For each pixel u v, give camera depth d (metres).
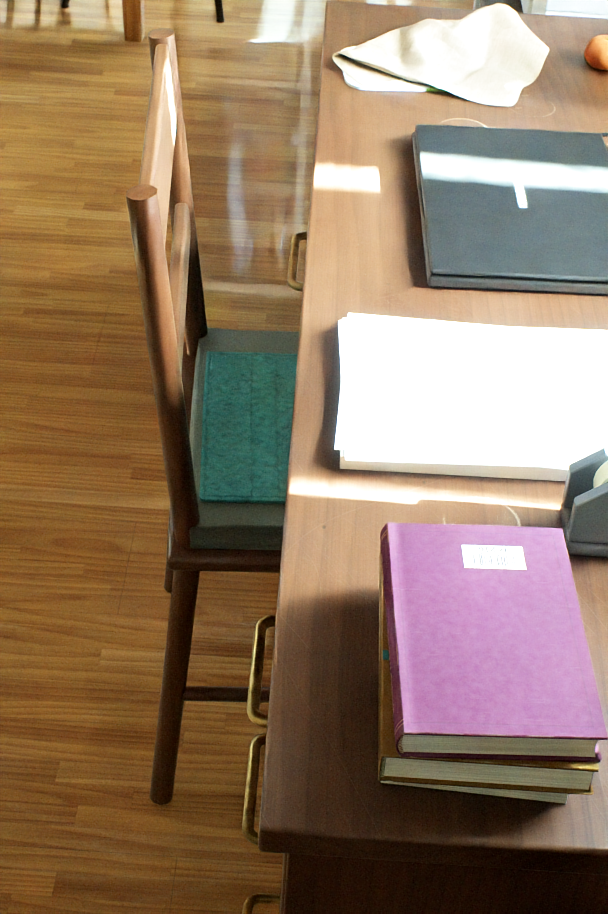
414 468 1.240
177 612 1.663
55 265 2.869
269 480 1.649
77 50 3.654
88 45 3.680
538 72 1.878
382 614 1.042
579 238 1.519
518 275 1.460
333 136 1.722
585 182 1.615
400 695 0.952
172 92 1.625
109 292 2.804
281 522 1.601
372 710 1.035
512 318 1.437
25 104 3.407
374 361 1.341
